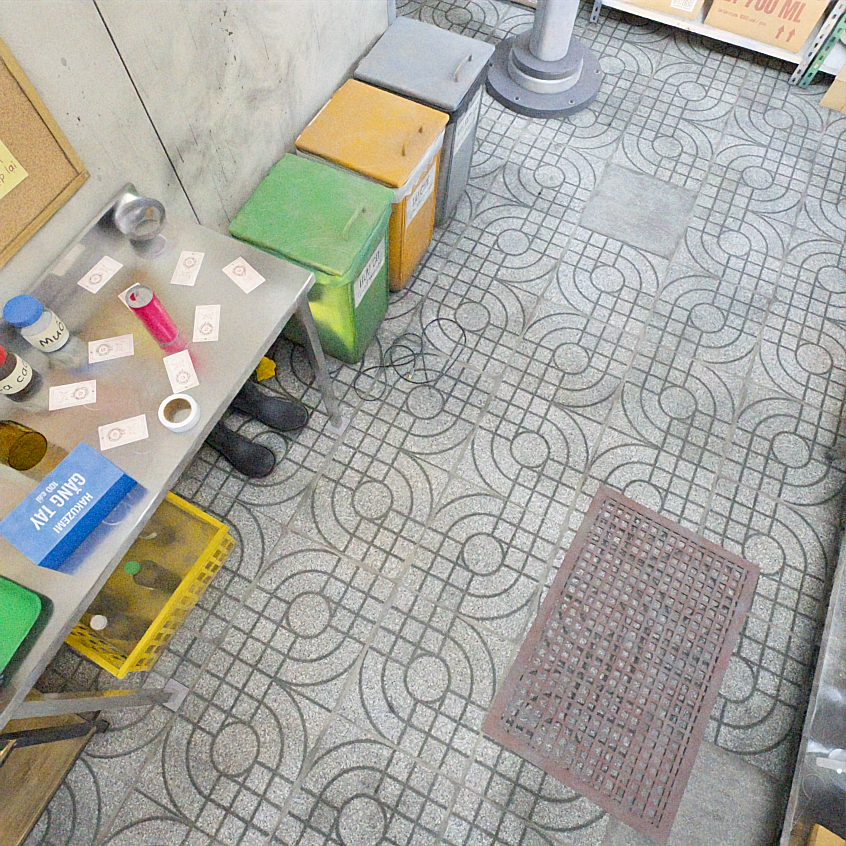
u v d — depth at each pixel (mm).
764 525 1875
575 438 1989
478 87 1931
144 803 1555
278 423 1953
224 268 1273
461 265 2275
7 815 1457
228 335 1206
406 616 1752
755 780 1591
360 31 1917
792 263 2296
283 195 1642
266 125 1675
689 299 2222
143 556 1810
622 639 1732
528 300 2213
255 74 1543
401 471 1935
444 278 2250
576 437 1990
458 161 2136
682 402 2047
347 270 1571
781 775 1596
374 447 1968
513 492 1910
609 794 1574
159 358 1182
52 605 989
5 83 975
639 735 1631
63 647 1707
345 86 1824
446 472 1935
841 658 1530
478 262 2282
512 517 1876
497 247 2313
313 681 1678
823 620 1760
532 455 1962
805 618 1761
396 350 2120
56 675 1677
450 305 2200
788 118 2621
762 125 2602
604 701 1665
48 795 1475
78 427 1120
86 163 1193
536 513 1883
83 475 1024
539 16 2415
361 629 1736
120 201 1294
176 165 1422
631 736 1624
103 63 1134
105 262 1276
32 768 1498
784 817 1557
